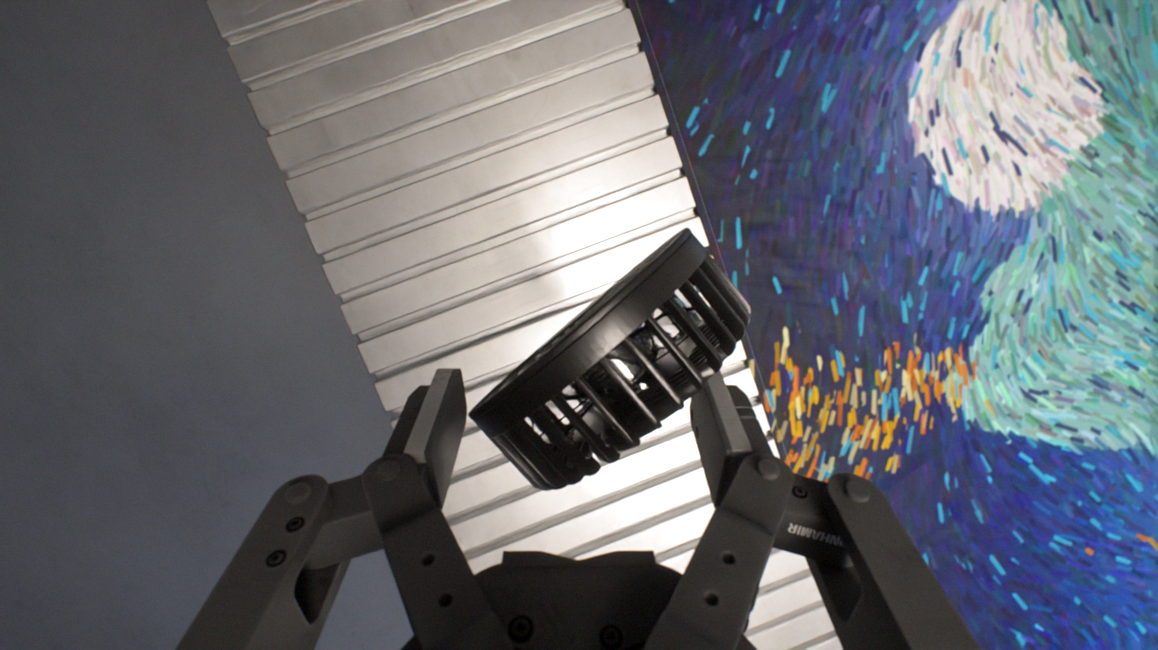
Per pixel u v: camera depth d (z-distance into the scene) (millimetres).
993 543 530
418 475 116
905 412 506
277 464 1241
